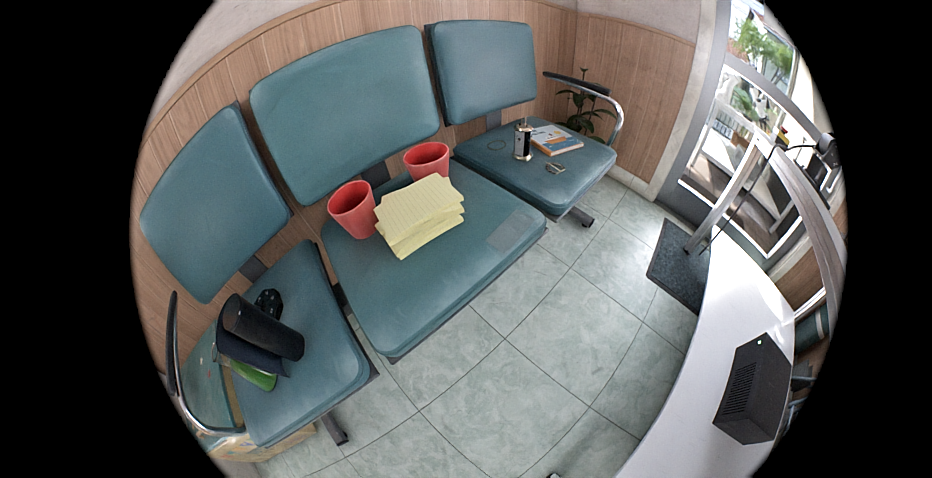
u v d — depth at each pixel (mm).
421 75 457
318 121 342
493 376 633
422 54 426
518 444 471
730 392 240
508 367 652
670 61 583
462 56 495
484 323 758
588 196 1174
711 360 358
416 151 513
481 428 514
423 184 426
